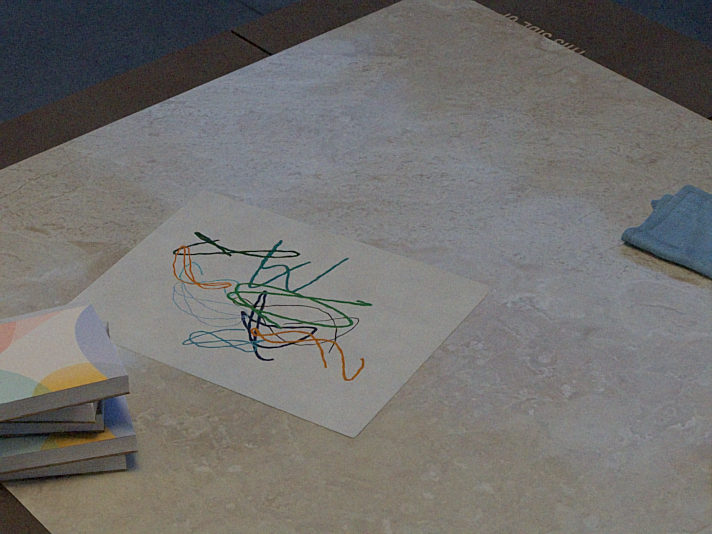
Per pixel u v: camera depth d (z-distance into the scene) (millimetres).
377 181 1652
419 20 1873
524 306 1495
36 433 1363
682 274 1511
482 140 1691
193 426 1411
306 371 1451
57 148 1737
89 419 1341
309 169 1676
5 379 1339
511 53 1808
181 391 1445
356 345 1472
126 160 1711
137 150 1723
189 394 1441
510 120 1713
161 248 1596
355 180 1656
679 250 1521
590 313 1481
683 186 1609
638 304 1485
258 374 1453
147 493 1357
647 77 1755
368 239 1584
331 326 1493
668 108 1708
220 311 1520
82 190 1678
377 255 1564
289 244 1586
